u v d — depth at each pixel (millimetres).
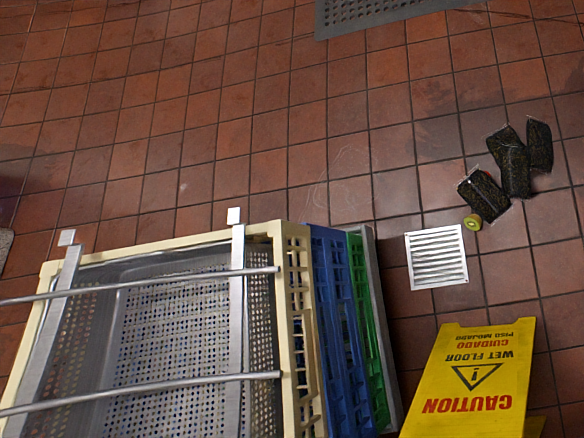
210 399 627
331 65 1355
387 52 1352
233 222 602
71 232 616
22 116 1392
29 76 1448
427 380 735
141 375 647
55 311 591
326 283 764
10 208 1277
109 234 1224
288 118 1307
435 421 588
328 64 1357
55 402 538
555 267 1104
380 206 1190
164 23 1487
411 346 1063
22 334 1143
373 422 778
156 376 646
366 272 969
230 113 1331
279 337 586
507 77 1289
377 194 1202
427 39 1357
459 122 1256
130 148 1320
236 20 1459
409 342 1067
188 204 1237
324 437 610
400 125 1265
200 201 1237
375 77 1325
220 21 1465
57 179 1301
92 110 1382
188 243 643
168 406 629
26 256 1219
